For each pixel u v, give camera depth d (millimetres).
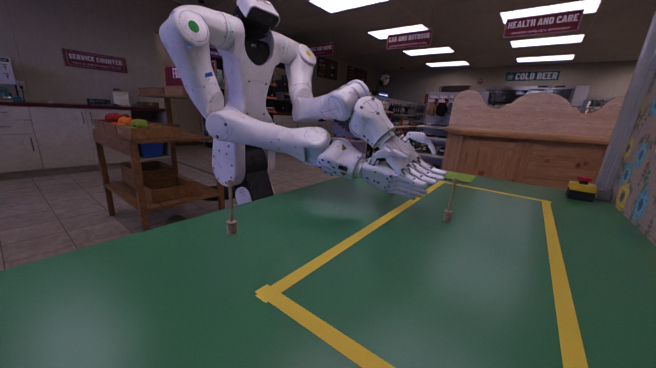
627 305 384
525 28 3505
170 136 1803
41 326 289
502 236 590
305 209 679
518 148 1757
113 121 2066
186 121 6416
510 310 359
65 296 335
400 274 425
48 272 378
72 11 3603
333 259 456
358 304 352
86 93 3886
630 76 6553
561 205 848
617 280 446
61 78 3656
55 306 318
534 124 2087
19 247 1772
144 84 4416
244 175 987
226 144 943
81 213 2346
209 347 277
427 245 527
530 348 300
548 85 7518
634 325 345
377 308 347
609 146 950
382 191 882
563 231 639
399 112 6347
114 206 2542
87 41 3778
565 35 5013
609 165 942
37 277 366
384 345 292
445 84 9147
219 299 346
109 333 286
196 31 704
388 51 7111
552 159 1739
